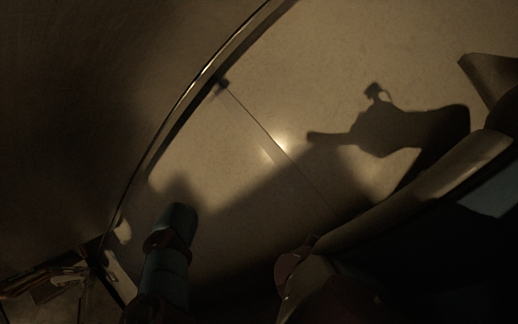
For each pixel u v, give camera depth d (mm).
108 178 334
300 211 338
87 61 131
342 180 302
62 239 322
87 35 109
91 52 127
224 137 376
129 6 119
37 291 449
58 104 133
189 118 403
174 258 52
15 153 111
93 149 237
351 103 278
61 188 221
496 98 142
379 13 224
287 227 353
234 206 391
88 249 782
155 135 367
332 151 302
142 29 153
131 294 821
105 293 912
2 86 67
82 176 254
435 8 172
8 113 84
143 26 151
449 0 154
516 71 91
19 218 157
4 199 119
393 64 236
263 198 363
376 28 234
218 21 221
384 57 240
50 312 514
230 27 248
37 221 202
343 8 248
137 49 171
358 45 254
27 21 57
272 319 273
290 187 339
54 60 98
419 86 222
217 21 220
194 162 415
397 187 262
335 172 305
